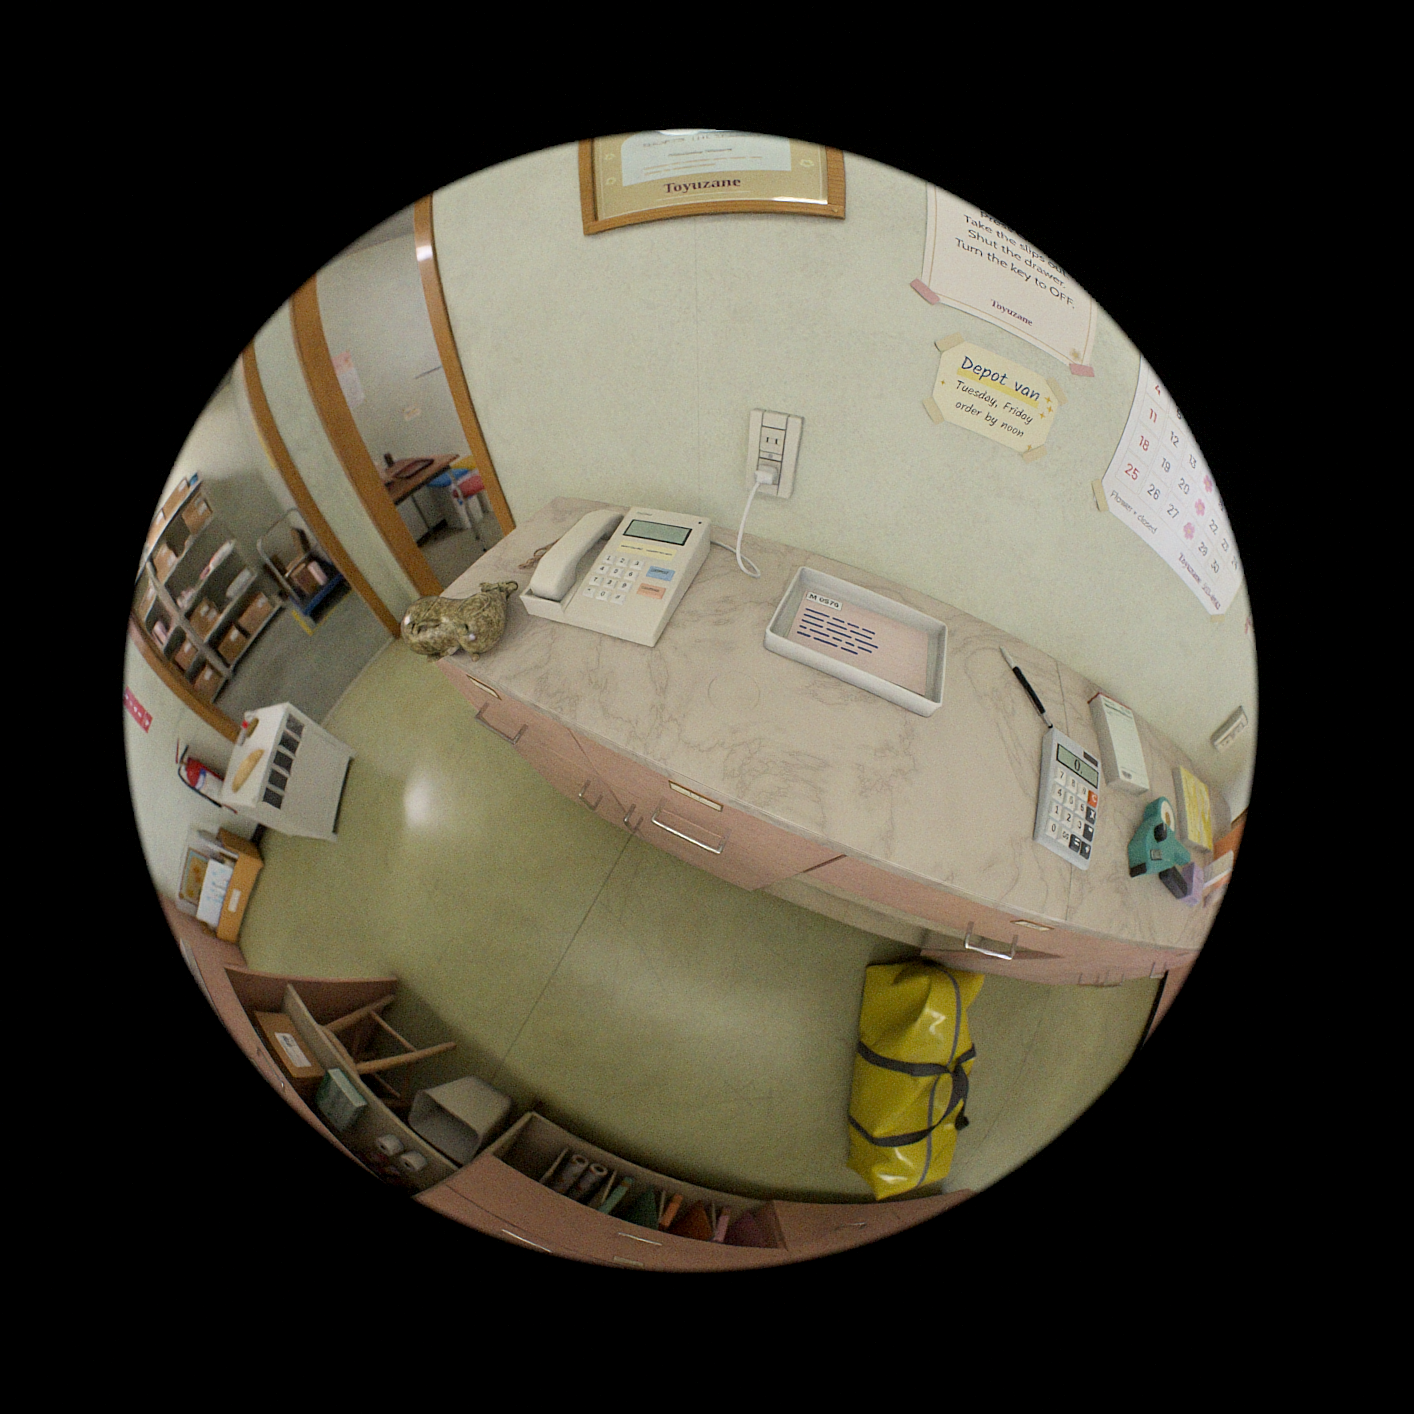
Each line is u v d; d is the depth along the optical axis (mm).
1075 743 319
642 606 436
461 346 423
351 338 889
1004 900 263
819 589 489
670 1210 355
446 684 1542
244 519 1512
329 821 1096
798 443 401
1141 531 206
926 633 439
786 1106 681
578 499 663
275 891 925
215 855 699
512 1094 681
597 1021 855
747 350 334
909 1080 514
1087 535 275
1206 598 152
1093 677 398
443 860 1114
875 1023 744
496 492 729
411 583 1484
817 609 461
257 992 288
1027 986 756
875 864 318
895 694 378
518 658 441
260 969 666
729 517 565
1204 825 194
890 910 691
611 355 396
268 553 1935
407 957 904
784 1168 532
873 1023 749
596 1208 311
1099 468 205
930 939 829
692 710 394
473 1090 608
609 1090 725
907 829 315
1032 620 415
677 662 429
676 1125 658
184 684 561
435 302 324
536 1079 726
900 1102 481
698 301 295
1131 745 304
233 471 1134
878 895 426
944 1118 376
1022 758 345
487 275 288
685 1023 857
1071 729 360
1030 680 406
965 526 383
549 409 510
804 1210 340
